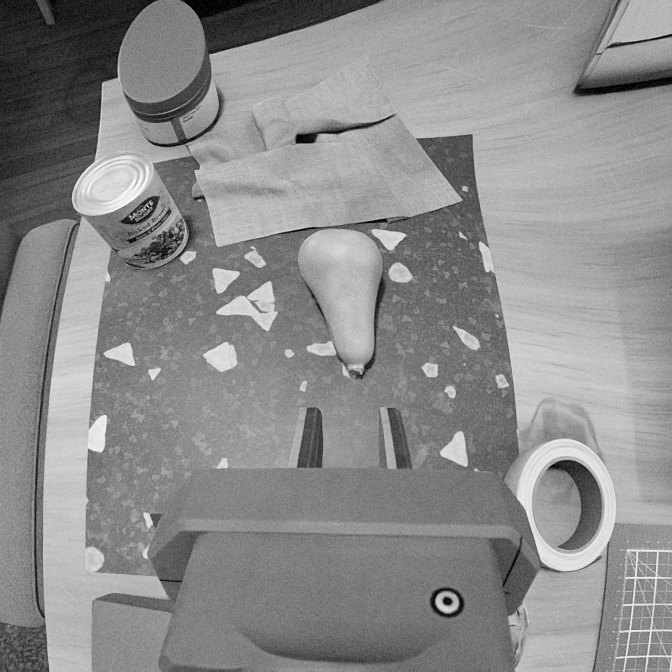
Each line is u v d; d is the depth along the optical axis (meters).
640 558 0.296
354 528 0.111
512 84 0.303
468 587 0.095
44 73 1.209
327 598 0.100
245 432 0.359
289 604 0.101
